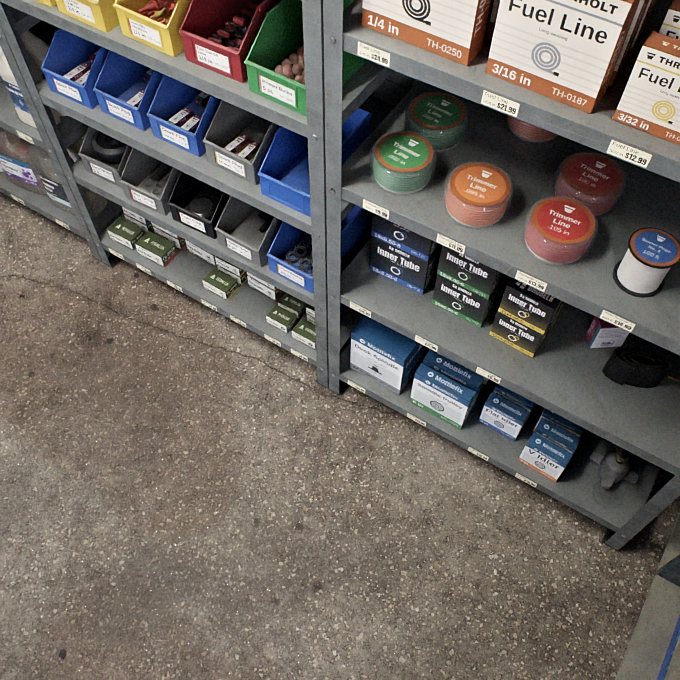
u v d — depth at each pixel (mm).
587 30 938
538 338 1553
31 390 2126
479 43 1081
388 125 1512
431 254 1604
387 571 1838
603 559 1859
